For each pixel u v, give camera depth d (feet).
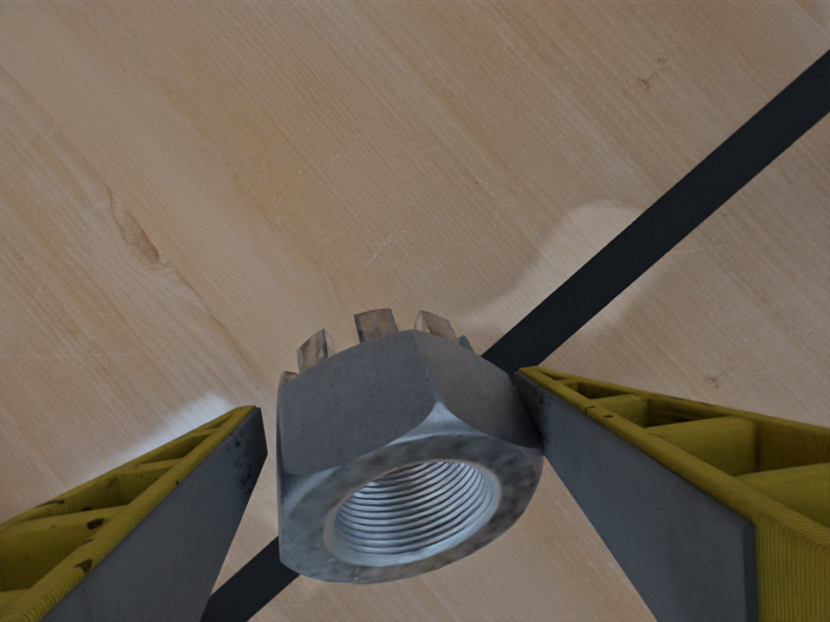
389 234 0.573
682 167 0.550
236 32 0.588
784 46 0.543
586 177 0.557
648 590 0.194
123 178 0.597
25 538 0.182
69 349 0.601
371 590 0.572
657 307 0.551
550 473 0.558
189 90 0.592
